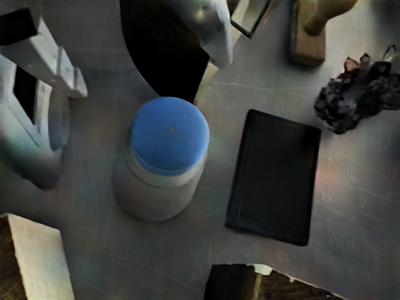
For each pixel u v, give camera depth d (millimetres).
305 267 279
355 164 315
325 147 314
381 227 302
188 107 177
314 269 280
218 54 134
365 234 297
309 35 324
